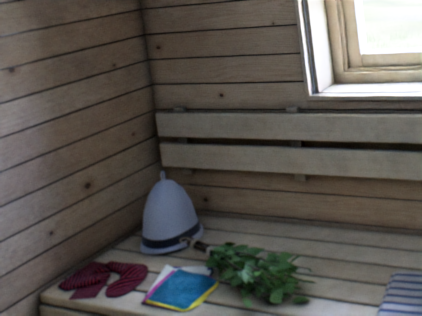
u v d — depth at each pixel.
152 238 2.035
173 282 1.780
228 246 1.889
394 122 1.901
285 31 2.082
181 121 2.262
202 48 2.239
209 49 2.226
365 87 2.065
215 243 2.061
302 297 1.652
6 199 1.804
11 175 1.823
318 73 2.081
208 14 2.210
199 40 2.241
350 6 2.160
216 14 2.195
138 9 2.340
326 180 2.079
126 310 1.717
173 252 2.031
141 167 2.280
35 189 1.889
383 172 1.936
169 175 2.375
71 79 2.036
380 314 1.543
